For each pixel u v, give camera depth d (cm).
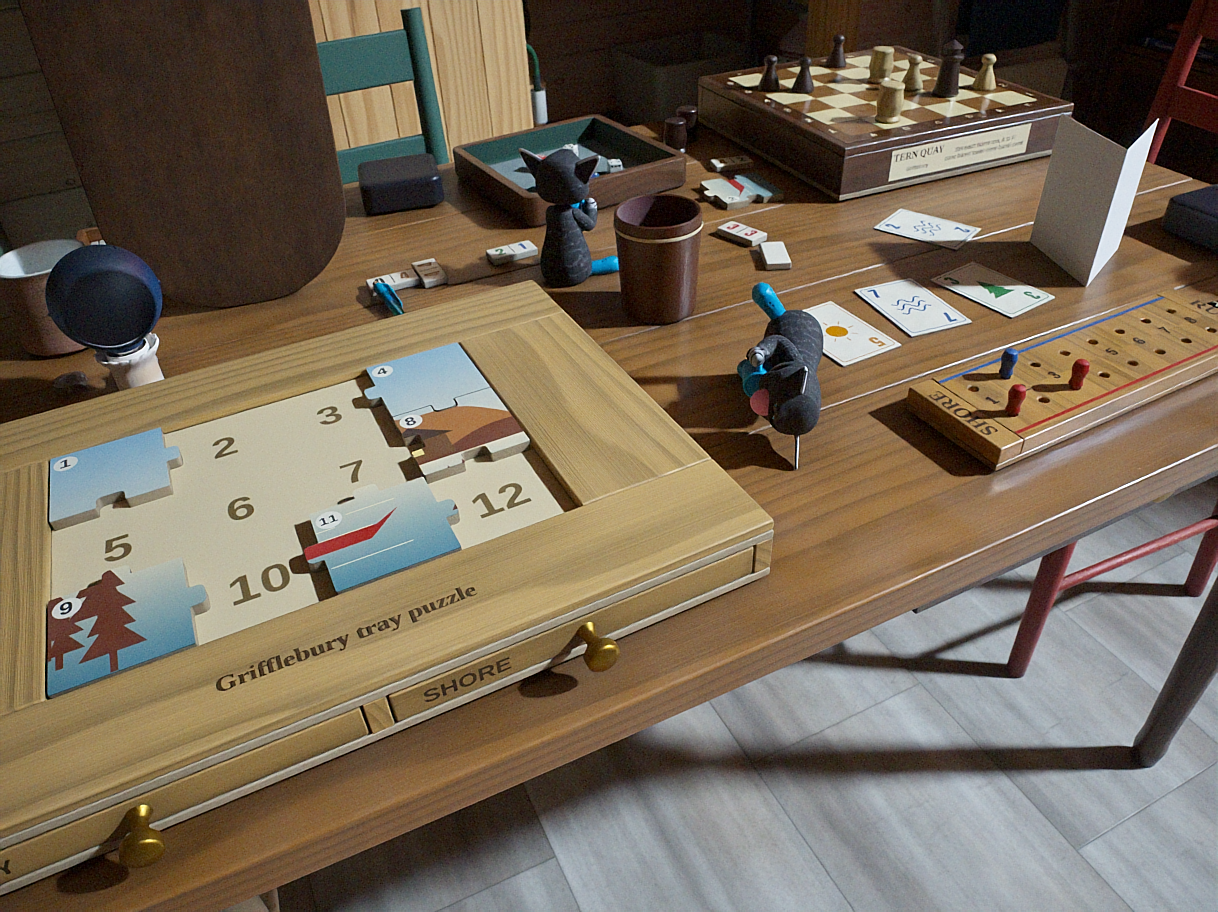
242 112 74.0
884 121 98.3
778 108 104.4
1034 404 61.5
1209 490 165.6
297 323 80.5
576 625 46.5
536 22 337.2
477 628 44.2
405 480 55.1
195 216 77.6
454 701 45.4
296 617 45.3
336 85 113.8
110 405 62.2
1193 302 71.8
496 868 114.3
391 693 43.1
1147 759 119.4
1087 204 77.4
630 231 72.0
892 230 90.0
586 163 77.4
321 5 170.9
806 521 56.3
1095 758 122.4
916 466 60.1
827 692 133.8
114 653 43.9
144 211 76.0
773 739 127.8
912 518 56.0
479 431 57.6
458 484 54.5
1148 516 160.8
